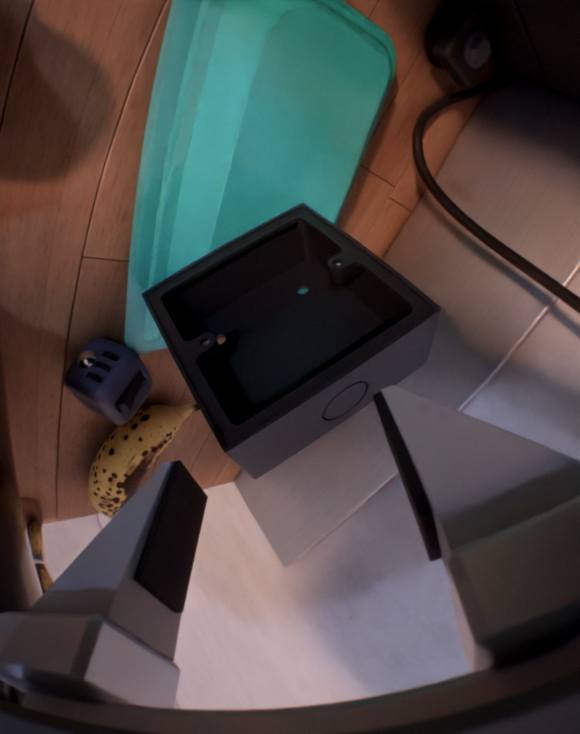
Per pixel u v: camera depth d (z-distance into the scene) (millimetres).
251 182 140
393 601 274
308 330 162
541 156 167
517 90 168
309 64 111
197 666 592
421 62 152
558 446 184
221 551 482
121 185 135
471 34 123
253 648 438
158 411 234
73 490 269
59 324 165
